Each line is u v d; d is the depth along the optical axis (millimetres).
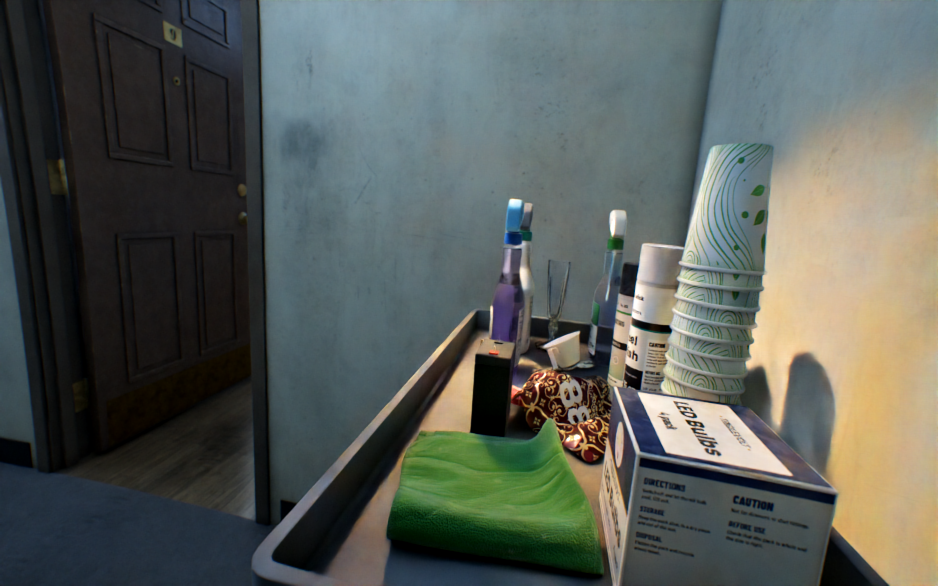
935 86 398
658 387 628
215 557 1336
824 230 521
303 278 1307
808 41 604
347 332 1302
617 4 1008
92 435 1927
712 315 407
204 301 2237
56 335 1622
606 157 1065
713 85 963
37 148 1519
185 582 1248
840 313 480
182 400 2159
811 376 518
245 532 1442
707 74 990
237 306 2474
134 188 1818
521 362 829
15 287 1574
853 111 496
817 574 281
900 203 418
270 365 1384
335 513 367
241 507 1555
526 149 1104
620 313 723
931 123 397
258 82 1228
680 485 292
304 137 1235
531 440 506
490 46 1085
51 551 1333
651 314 614
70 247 1658
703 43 982
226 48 2231
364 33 1150
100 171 1683
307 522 321
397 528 343
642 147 1043
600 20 1021
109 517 1471
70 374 1680
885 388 412
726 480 285
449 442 491
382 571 329
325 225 1263
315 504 331
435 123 1145
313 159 1239
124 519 1466
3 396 1673
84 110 1615
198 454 1847
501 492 420
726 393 411
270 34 1210
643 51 1011
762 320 644
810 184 559
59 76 1546
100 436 1782
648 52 1009
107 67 1681
